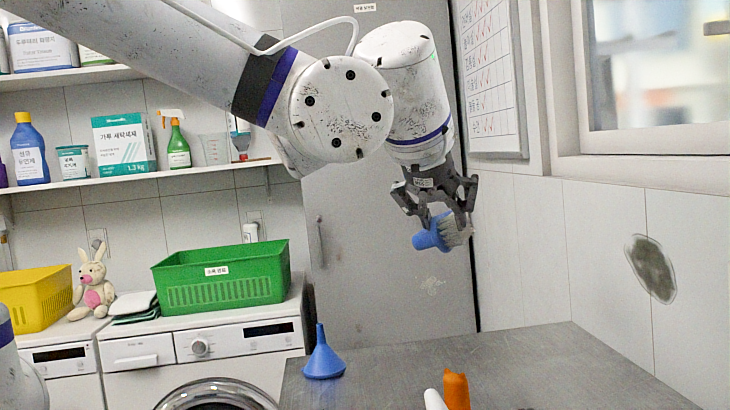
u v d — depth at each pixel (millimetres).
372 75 522
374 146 530
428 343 1147
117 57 529
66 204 2230
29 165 2052
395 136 737
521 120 1315
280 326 1700
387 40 688
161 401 1705
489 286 1806
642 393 842
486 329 1905
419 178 798
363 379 1003
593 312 1087
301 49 1814
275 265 1761
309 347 1962
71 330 1731
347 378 1015
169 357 1684
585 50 1152
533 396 870
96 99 2199
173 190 2257
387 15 1824
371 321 1921
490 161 1640
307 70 515
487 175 1686
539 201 1297
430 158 760
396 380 984
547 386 898
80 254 1891
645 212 869
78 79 2057
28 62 2000
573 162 1144
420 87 685
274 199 2292
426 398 560
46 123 2194
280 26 2226
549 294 1302
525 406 841
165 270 1746
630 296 942
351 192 1872
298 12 1802
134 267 2275
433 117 719
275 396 1725
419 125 718
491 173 1643
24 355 1670
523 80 1307
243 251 2047
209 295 1765
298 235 2314
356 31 634
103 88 2197
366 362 1081
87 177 2094
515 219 1479
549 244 1267
